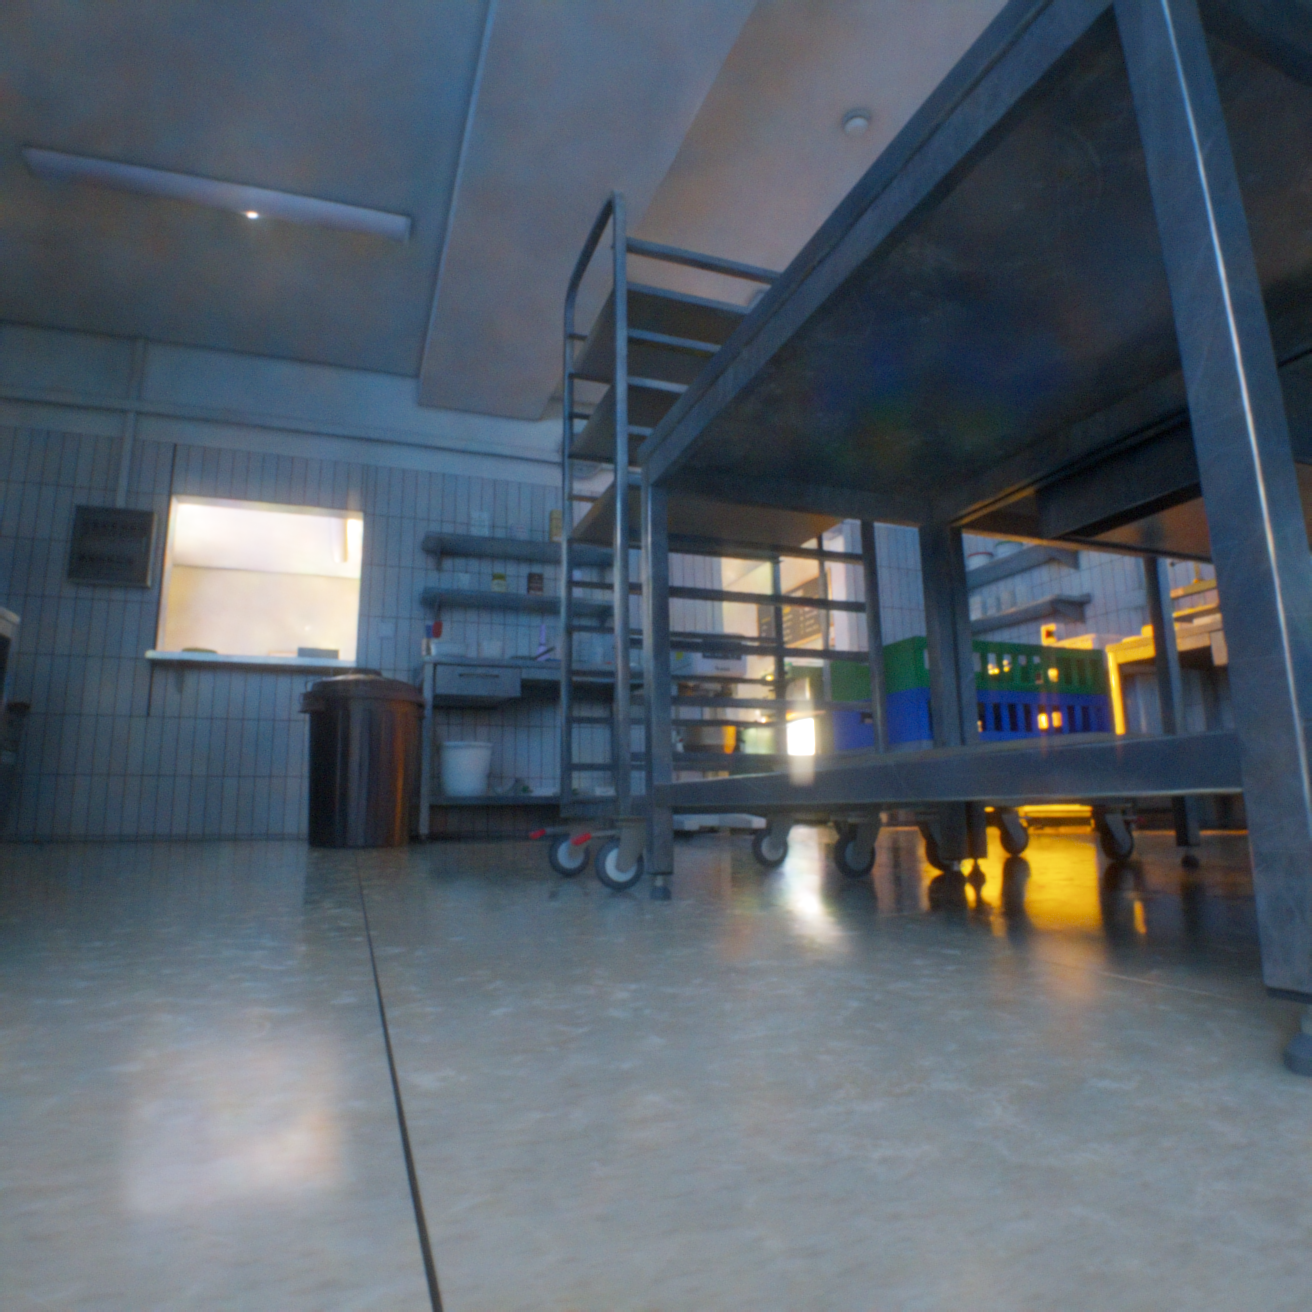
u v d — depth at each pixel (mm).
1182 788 523
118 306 4146
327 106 2974
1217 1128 374
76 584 4143
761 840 2093
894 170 841
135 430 4366
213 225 3584
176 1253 280
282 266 3887
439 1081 473
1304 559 482
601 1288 262
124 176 3195
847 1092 446
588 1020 611
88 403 4270
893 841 3389
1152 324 1113
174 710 4204
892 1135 385
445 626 4764
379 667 4598
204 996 685
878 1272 268
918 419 1403
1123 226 917
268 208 3407
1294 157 804
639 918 1174
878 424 1421
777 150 3234
